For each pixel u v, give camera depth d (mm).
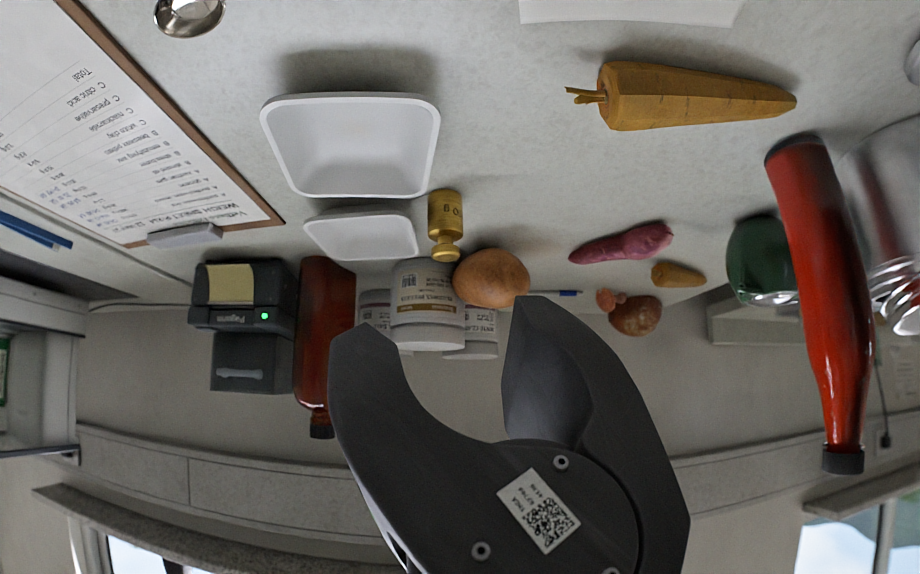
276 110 143
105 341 757
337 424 91
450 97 155
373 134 186
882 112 68
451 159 210
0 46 65
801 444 524
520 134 179
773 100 86
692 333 641
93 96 114
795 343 569
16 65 77
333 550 642
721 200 199
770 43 71
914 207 67
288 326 419
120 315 763
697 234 263
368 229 320
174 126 154
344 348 121
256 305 380
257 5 95
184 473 644
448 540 64
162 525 653
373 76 141
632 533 58
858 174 95
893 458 456
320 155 203
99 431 676
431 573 60
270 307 377
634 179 203
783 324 580
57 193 189
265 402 697
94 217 241
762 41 72
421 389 676
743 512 562
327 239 308
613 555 56
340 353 119
